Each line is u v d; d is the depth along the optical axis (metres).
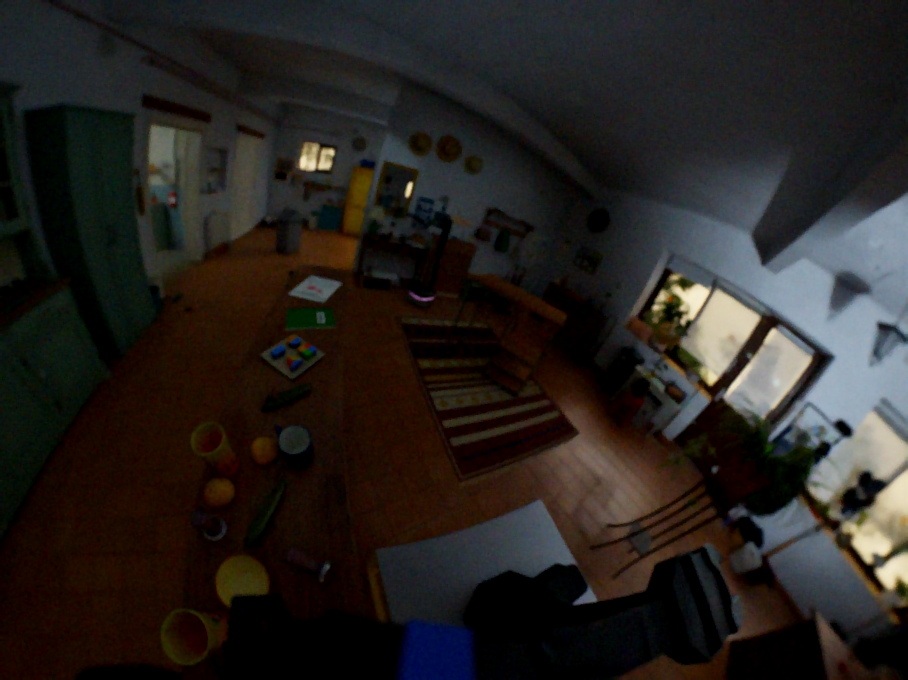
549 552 0.420
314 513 0.375
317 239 4.844
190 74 0.814
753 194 1.008
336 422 0.599
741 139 0.675
